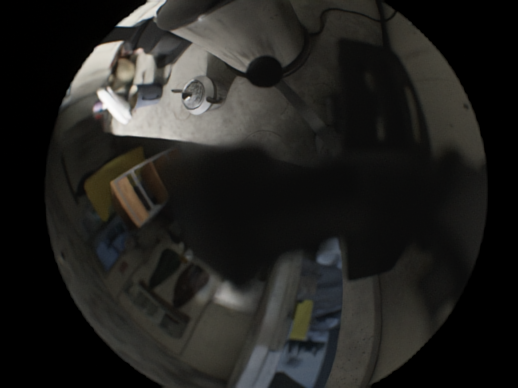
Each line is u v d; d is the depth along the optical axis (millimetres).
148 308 848
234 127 293
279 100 238
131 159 1514
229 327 1157
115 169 1229
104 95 145
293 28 85
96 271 741
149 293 1141
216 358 688
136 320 649
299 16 110
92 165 1185
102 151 1396
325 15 91
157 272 1422
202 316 1197
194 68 224
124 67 151
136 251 1606
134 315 698
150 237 1955
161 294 1236
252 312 1286
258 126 279
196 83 183
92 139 1006
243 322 1259
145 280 1288
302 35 114
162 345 534
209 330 1047
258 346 533
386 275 105
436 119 52
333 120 82
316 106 225
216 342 915
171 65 220
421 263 59
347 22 85
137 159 1646
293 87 217
